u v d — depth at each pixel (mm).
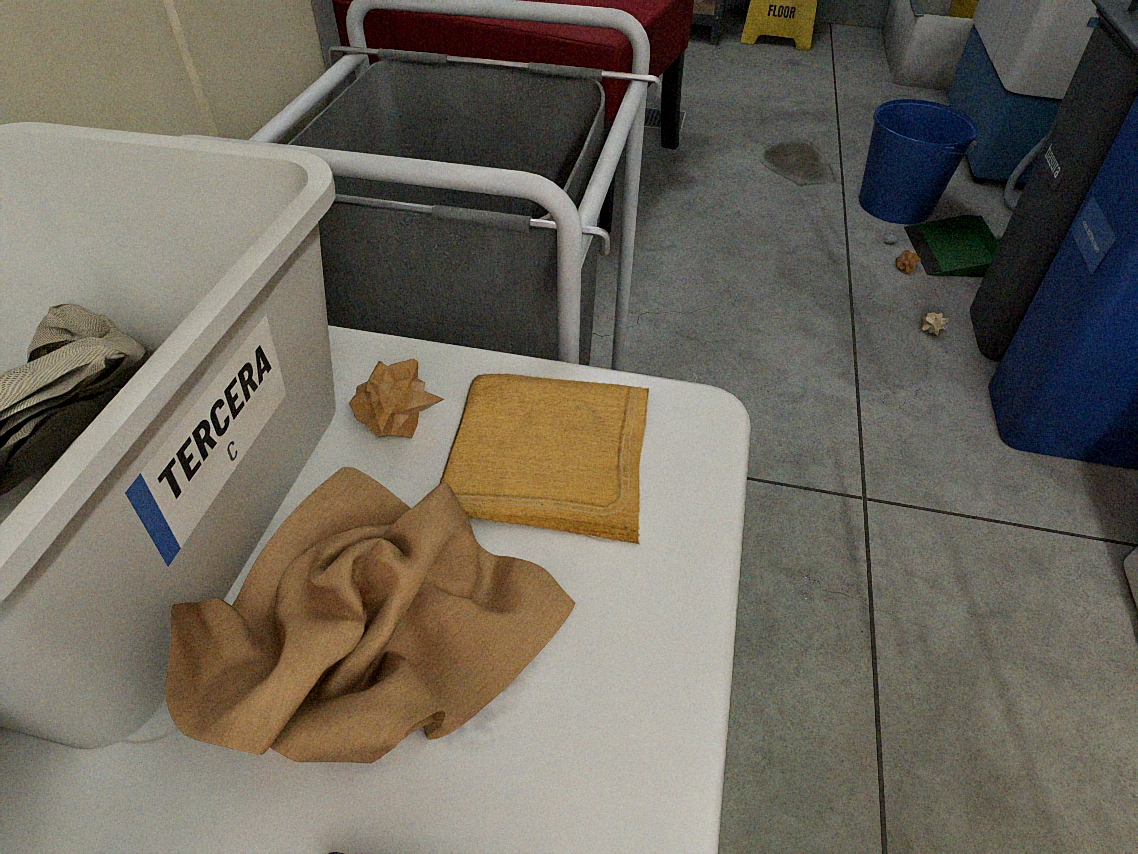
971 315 1859
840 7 3274
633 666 452
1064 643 1256
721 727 428
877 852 1035
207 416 402
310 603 432
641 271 1989
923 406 1648
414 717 377
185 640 387
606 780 406
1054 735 1148
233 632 434
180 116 766
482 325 782
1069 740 1142
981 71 2381
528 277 729
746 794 1088
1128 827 1055
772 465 1526
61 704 350
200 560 432
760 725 1159
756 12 3068
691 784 405
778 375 1713
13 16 565
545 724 427
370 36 1967
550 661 454
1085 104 1392
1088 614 1294
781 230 2135
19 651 306
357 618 412
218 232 527
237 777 405
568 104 949
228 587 476
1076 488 1490
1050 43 1989
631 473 542
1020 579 1343
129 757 411
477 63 933
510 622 445
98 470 306
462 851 381
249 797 398
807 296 1920
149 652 401
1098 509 1453
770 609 1299
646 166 2387
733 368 1728
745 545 1391
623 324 1224
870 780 1102
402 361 581
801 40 3080
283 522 498
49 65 604
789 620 1284
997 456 1547
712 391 618
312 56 988
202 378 388
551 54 1781
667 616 475
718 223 2157
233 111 849
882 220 2180
